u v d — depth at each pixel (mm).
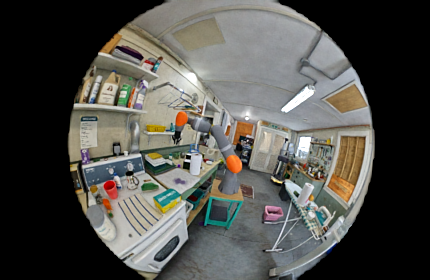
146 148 785
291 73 601
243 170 3699
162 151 1046
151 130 727
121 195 252
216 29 295
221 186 969
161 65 574
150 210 303
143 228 169
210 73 1133
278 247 467
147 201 356
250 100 1946
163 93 803
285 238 596
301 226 708
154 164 677
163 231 267
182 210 473
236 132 5506
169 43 401
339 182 516
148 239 145
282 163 3564
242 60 719
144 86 429
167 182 655
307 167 2043
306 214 375
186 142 1552
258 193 2095
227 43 482
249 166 3984
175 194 458
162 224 267
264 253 436
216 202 1590
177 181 722
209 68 995
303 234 491
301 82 639
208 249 555
